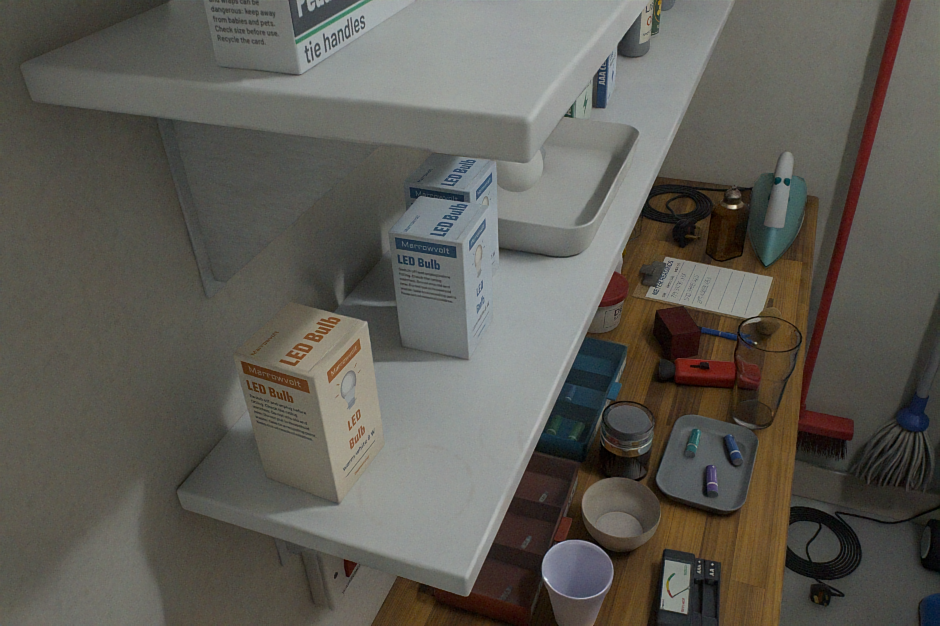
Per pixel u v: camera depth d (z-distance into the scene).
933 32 1.525
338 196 0.709
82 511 0.489
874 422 2.046
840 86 1.637
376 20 0.415
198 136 0.494
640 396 1.273
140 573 0.550
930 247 1.751
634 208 0.869
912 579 2.020
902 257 1.785
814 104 1.674
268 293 0.634
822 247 1.839
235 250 0.538
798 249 1.603
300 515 0.544
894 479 2.003
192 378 0.564
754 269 1.552
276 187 0.494
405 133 0.334
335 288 0.734
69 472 0.473
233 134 0.483
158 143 0.492
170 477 0.561
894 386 1.969
